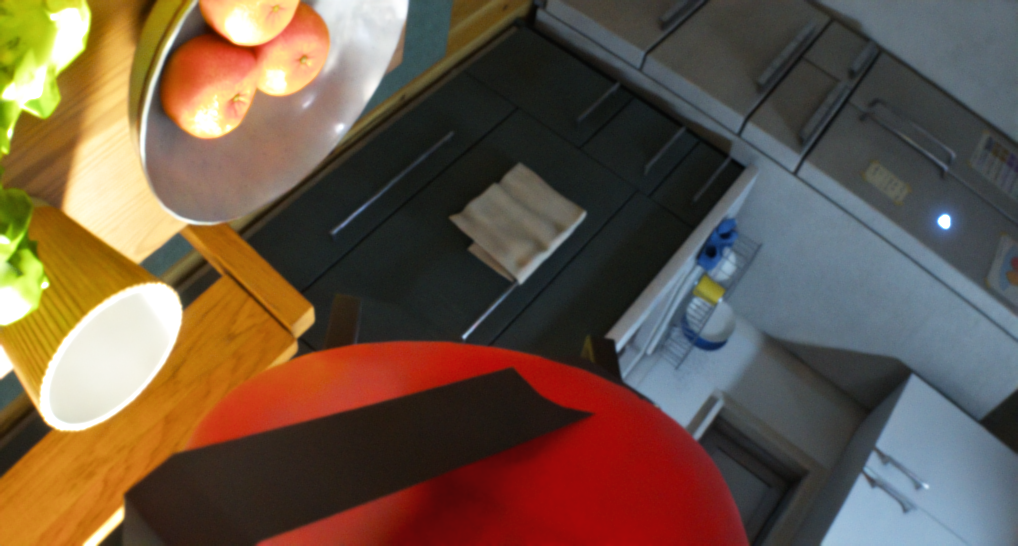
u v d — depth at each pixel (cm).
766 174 249.5
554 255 219.4
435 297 208.0
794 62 261.9
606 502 8.8
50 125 48.1
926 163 245.6
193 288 200.1
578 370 11.0
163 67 51.9
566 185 232.3
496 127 240.3
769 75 250.0
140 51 44.6
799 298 270.0
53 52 37.4
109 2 46.3
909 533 219.3
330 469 7.2
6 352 46.0
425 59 235.7
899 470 229.8
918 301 238.9
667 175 240.7
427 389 9.1
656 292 214.4
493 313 207.8
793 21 272.7
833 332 268.7
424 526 8.0
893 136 249.6
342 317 13.1
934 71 267.4
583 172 235.7
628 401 10.7
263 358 73.9
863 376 271.0
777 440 270.2
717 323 269.4
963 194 241.1
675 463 10.0
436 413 8.7
